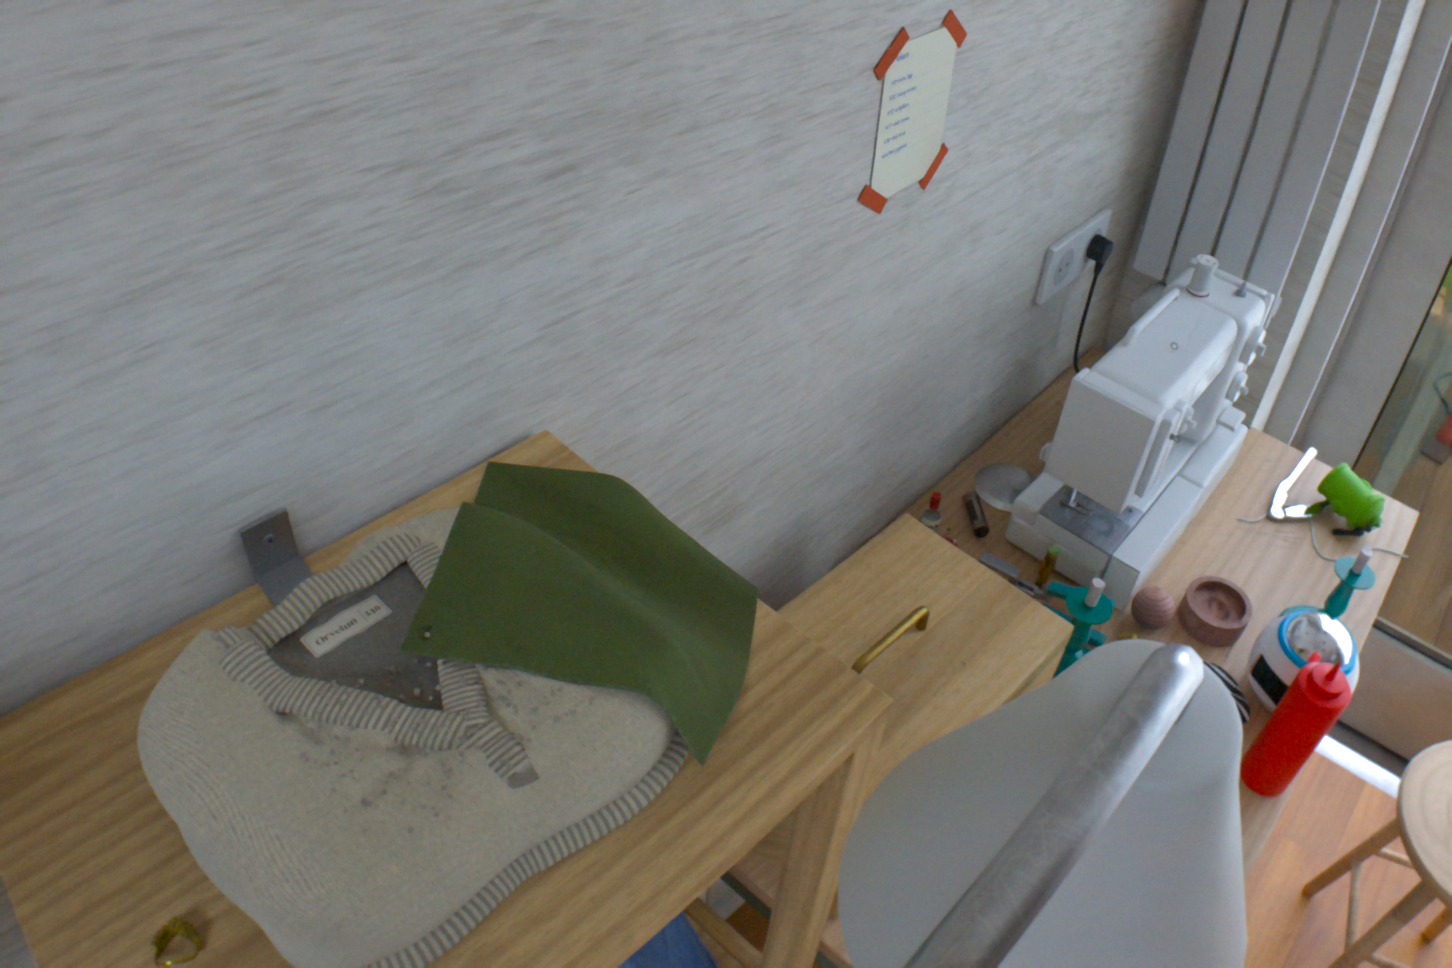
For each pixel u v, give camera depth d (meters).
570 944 0.396
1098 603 1.005
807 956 0.680
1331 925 1.463
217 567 0.529
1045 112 1.115
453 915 0.390
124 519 0.472
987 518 1.269
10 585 0.431
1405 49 1.314
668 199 0.702
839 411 1.026
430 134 0.534
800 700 0.522
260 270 0.486
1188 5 1.345
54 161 0.386
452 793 0.407
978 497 1.277
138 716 0.458
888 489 1.210
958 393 1.253
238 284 0.479
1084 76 1.160
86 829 0.401
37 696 0.461
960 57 0.925
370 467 0.591
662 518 0.632
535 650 0.476
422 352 0.589
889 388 1.094
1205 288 1.239
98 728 0.447
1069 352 1.538
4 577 0.428
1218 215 1.392
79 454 0.441
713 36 0.670
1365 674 1.749
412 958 0.371
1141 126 1.382
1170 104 1.445
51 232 0.396
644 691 0.463
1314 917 1.477
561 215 0.632
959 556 1.016
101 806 0.412
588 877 0.425
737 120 0.724
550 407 0.695
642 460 0.803
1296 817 1.648
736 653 0.541
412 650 0.474
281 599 0.537
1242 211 1.366
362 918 0.350
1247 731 1.002
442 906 0.375
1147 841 0.296
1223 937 0.321
